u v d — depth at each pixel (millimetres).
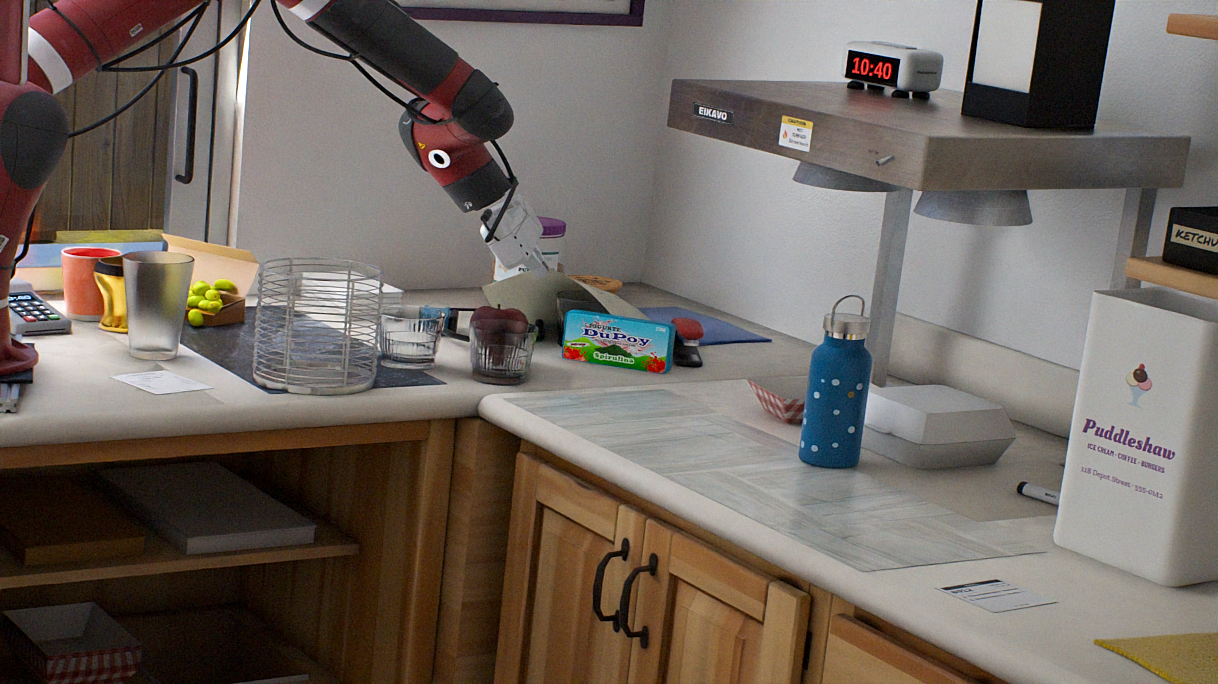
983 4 2749
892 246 3151
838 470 2762
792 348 3429
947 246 3210
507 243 3202
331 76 3488
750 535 2511
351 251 3584
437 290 3658
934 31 3212
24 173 2789
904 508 2622
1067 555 2493
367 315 3400
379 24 3031
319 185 3527
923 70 2914
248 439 2905
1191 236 2599
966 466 2830
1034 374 3044
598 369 3196
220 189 3482
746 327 3556
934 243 3233
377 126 3547
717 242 3674
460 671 3093
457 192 3250
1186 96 2829
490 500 3043
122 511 3331
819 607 2478
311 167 3512
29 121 2803
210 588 3612
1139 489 2430
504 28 3609
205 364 3052
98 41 3040
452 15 3541
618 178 3786
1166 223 2866
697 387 3135
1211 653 2201
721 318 3609
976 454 2822
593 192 3770
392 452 3171
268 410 2868
